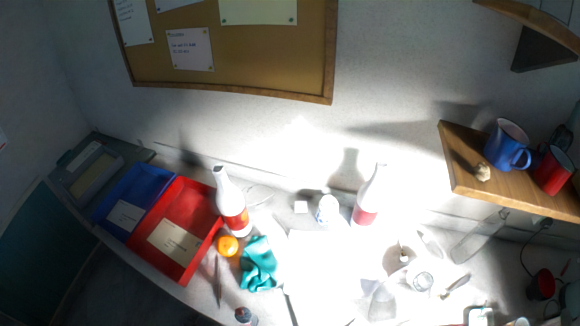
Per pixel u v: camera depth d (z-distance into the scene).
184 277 0.563
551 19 0.111
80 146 1.134
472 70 0.369
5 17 0.340
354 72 0.485
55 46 0.791
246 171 0.853
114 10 0.524
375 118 0.545
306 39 0.457
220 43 0.526
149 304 1.243
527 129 0.375
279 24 0.449
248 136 0.745
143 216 0.699
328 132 0.625
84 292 1.192
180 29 0.524
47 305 0.832
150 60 0.637
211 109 0.719
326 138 0.642
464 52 0.354
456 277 0.557
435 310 0.497
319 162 0.714
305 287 0.591
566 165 0.258
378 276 0.599
